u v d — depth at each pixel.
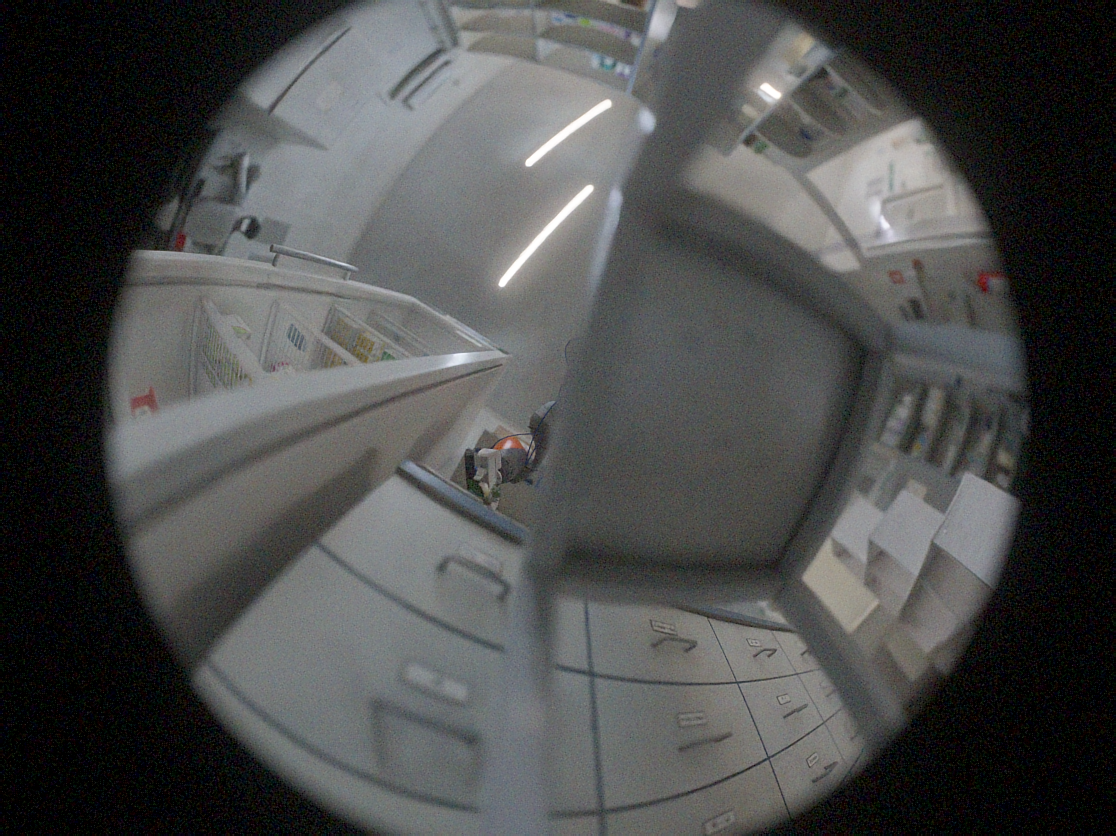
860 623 0.911
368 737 0.080
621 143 1.696
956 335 0.067
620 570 0.240
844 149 0.585
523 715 0.094
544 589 0.198
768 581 0.238
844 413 0.216
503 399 2.293
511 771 0.057
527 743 0.077
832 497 0.215
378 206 1.802
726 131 1.104
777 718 0.221
